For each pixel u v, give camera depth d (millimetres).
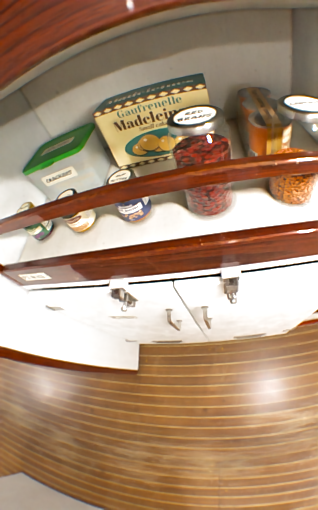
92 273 438
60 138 567
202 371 1155
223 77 530
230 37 422
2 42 93
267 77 512
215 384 1093
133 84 554
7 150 493
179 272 427
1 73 115
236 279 404
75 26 98
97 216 528
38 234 509
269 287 461
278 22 361
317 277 423
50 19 89
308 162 240
